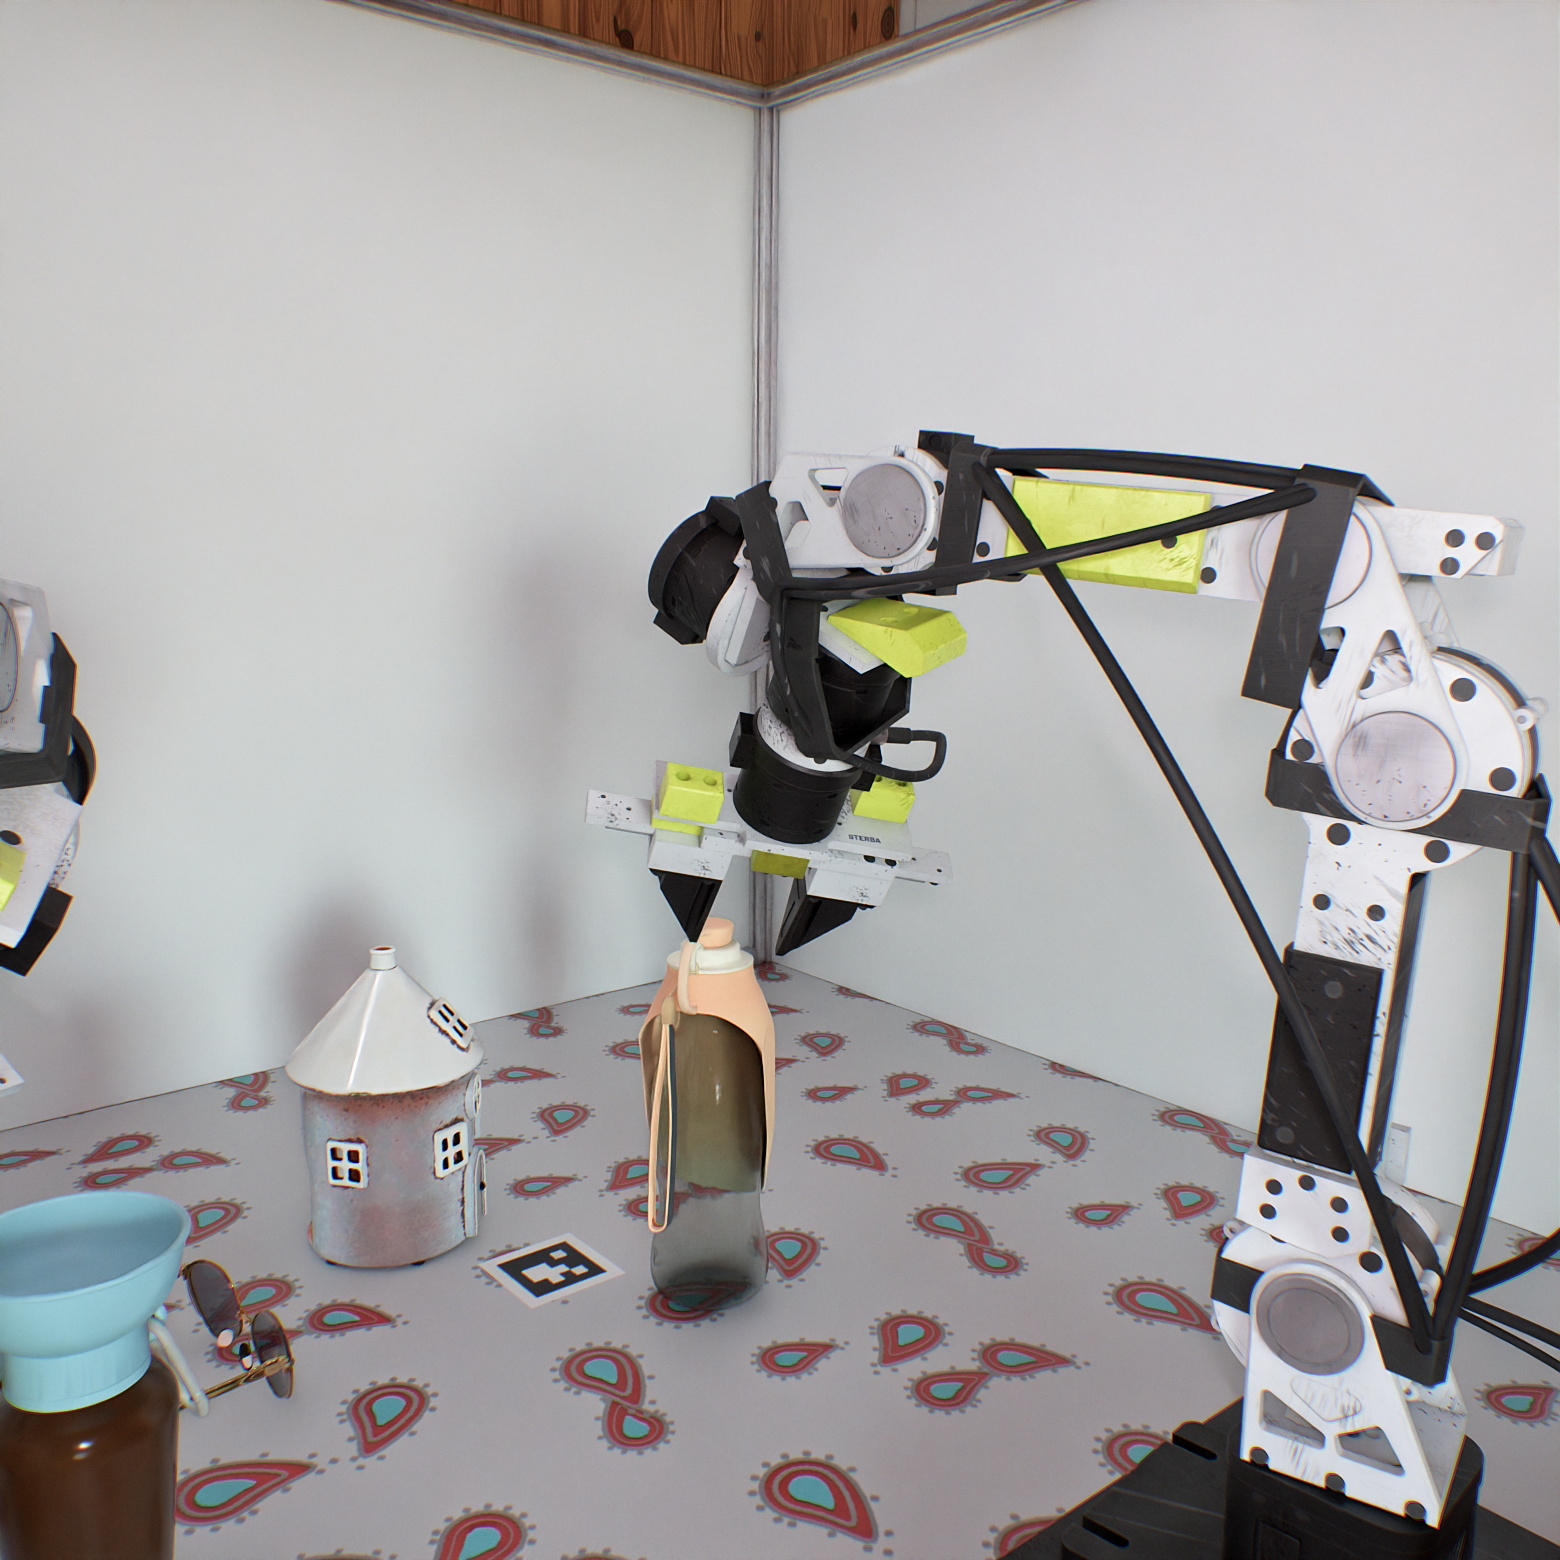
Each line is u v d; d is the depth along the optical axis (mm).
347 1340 863
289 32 1196
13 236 1086
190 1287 876
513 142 1338
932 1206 1045
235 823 1254
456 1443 765
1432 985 1051
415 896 1375
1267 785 574
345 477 1277
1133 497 569
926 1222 1020
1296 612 534
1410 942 577
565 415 1411
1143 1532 647
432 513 1334
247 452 1219
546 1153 1130
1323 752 539
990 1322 889
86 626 1155
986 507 610
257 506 1230
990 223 1301
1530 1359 853
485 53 1309
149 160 1140
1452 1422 605
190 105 1154
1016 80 1263
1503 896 1005
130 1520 604
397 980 960
